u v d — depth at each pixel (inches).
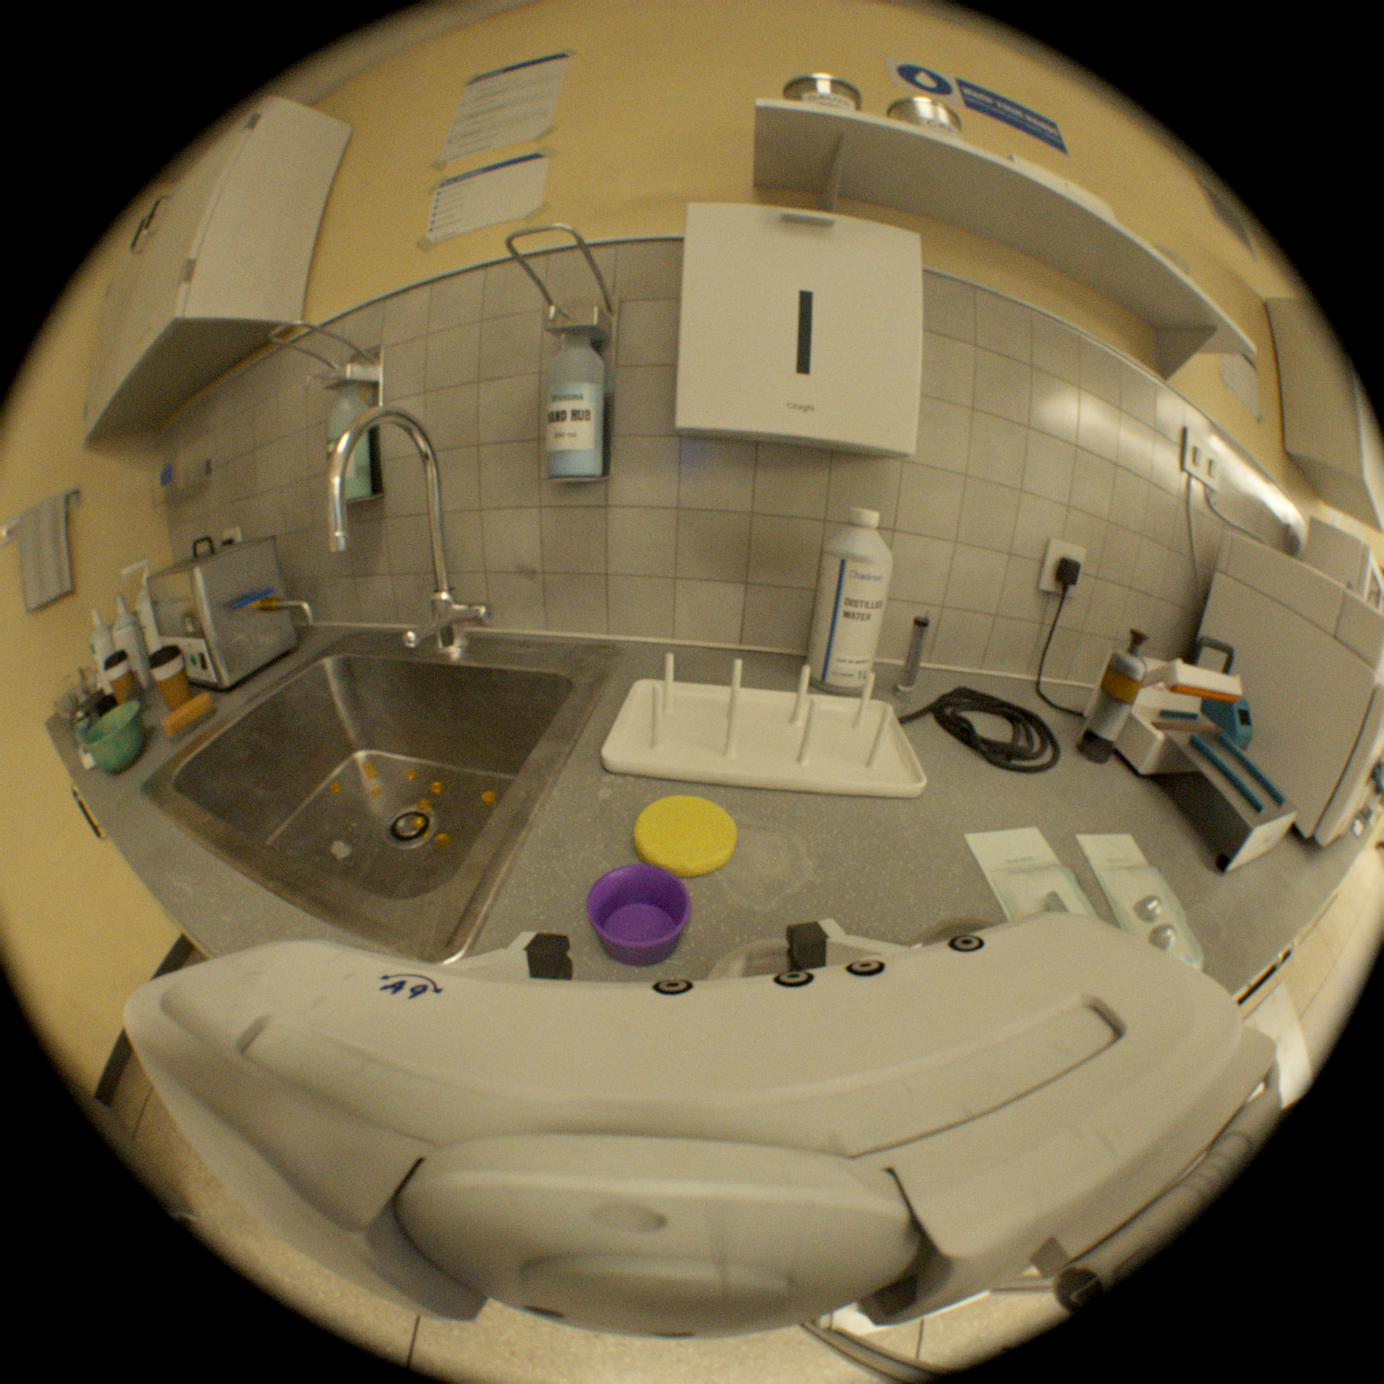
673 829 12.70
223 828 10.19
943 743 18.17
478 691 23.79
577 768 15.97
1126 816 12.90
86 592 15.37
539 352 19.50
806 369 15.61
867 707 20.15
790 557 23.76
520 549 24.98
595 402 18.66
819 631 21.35
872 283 13.17
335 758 24.23
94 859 14.88
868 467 20.95
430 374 20.08
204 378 16.70
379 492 23.48
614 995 2.91
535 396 20.73
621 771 15.63
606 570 25.15
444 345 19.20
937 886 11.31
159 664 13.42
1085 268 10.65
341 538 14.37
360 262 15.75
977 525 21.38
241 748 16.52
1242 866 8.26
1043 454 18.63
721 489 22.46
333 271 15.75
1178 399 13.55
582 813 13.93
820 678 21.99
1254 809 7.90
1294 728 9.04
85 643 16.08
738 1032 2.36
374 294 17.26
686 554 24.30
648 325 18.56
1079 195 5.99
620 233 16.02
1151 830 11.87
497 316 18.41
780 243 12.79
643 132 11.91
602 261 16.75
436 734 25.38
